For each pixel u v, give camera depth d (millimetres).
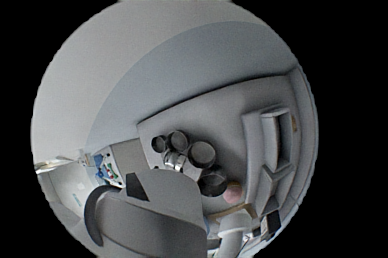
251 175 152
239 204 190
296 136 77
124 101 146
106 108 137
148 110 252
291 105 78
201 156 238
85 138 238
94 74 53
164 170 77
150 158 330
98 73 55
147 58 69
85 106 91
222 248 71
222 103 193
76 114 90
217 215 223
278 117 98
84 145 336
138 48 51
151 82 121
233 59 85
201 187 218
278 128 104
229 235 113
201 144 233
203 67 109
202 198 256
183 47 64
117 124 268
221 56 81
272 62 54
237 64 98
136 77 96
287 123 68
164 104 246
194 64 99
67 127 97
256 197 137
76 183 1192
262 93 134
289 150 65
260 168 139
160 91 161
